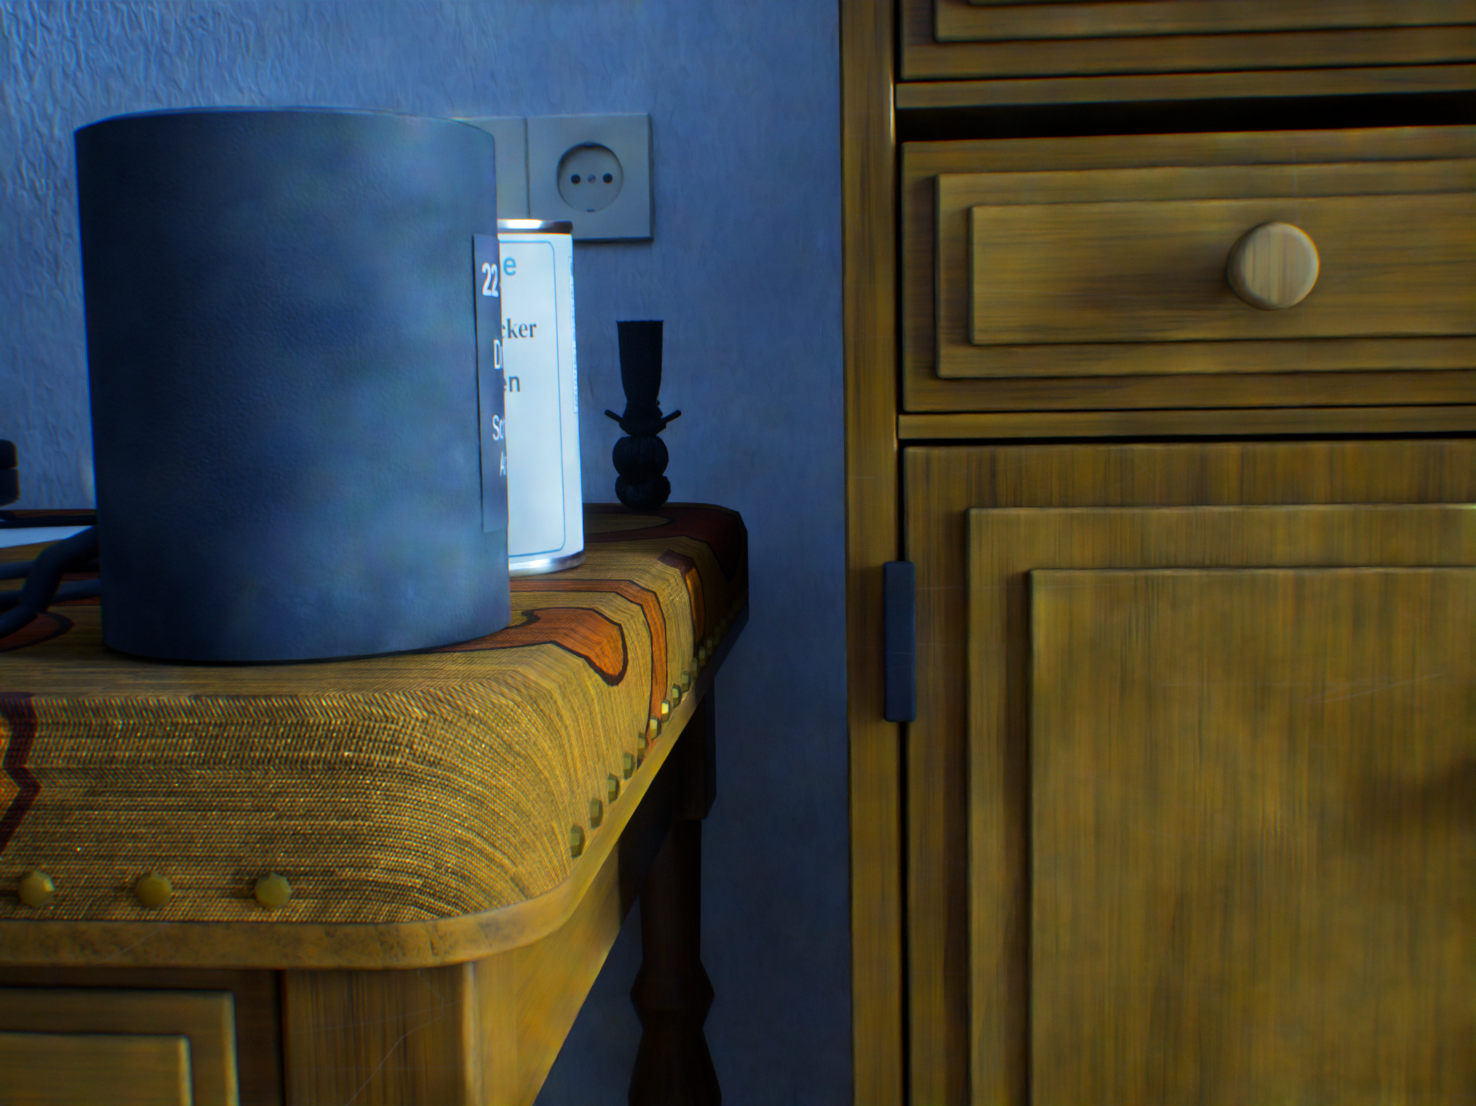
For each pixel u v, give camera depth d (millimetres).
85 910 415
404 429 463
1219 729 659
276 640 455
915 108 655
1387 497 652
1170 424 658
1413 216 633
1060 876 671
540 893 428
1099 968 673
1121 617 658
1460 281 634
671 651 638
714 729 972
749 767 1062
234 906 412
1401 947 662
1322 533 652
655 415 905
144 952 415
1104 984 674
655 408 908
